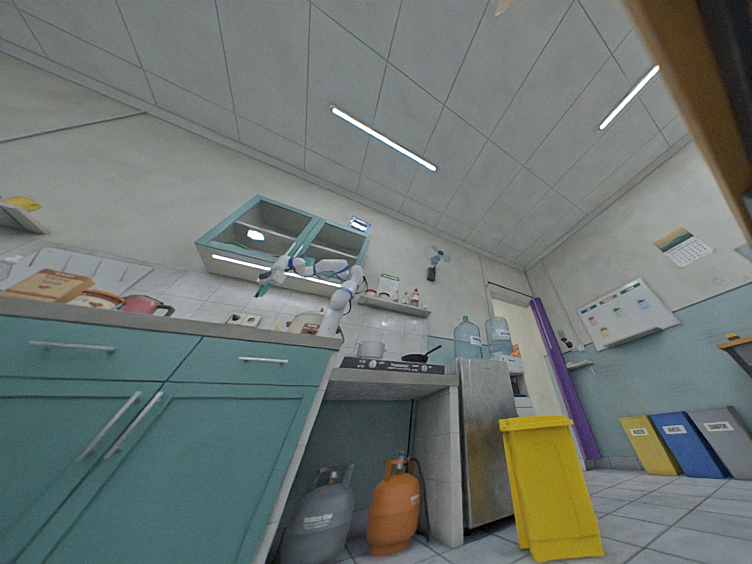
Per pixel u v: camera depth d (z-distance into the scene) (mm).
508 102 2066
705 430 1552
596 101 2117
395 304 1945
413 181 2613
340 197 2574
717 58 274
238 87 1831
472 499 1002
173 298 1249
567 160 2561
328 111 2010
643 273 2413
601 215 3117
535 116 2176
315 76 1816
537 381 3149
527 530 780
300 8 1533
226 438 730
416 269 2540
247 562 615
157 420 678
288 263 1280
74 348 651
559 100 2086
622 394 2223
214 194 1758
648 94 2106
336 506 887
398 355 1780
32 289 734
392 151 2328
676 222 2298
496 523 1087
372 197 2737
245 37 1618
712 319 1847
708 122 340
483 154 2429
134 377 699
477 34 1701
